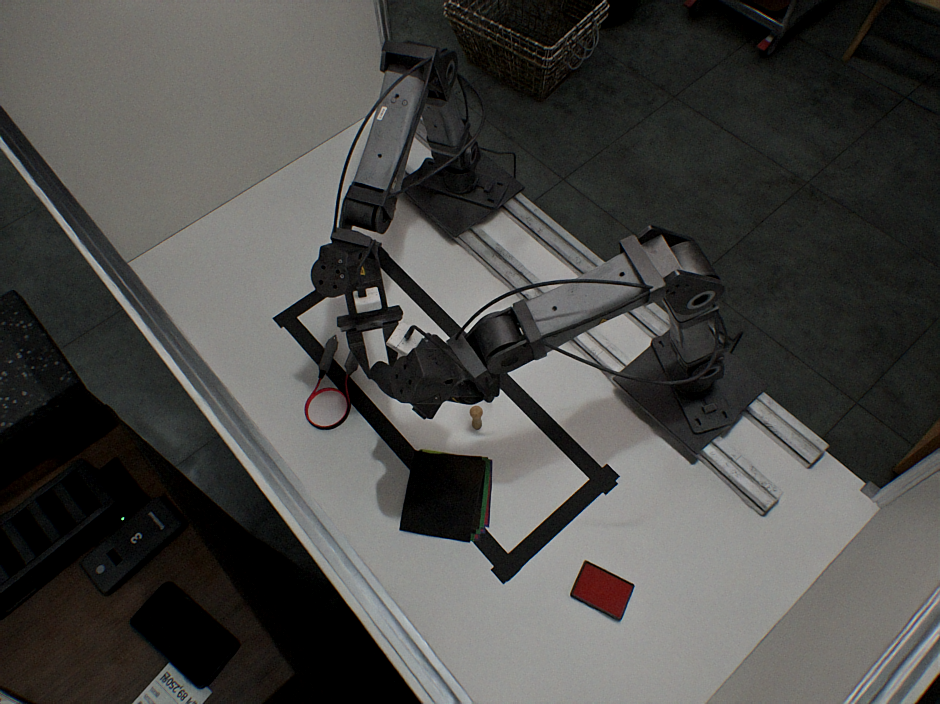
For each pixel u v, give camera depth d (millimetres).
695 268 898
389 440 1279
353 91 1601
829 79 2808
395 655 487
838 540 1167
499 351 901
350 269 1032
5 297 1128
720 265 2402
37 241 2556
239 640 1030
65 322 2385
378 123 1076
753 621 1112
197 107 1364
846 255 2403
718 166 2614
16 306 1119
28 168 719
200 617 1038
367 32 1519
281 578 1907
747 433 1261
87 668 1020
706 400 1233
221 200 1551
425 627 1124
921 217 2468
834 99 2755
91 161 1292
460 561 1171
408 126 1070
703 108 2759
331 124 1621
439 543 1187
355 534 1199
